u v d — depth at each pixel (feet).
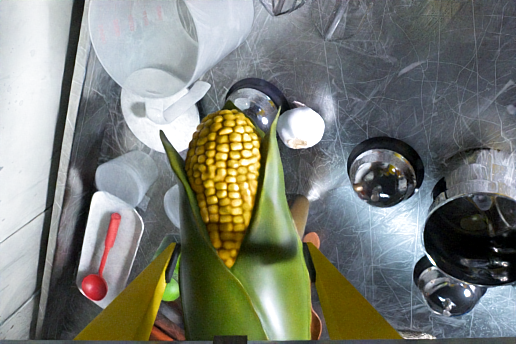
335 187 1.815
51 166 2.183
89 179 2.325
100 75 1.856
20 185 2.028
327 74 1.606
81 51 1.706
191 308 0.680
